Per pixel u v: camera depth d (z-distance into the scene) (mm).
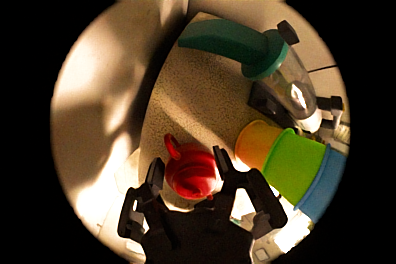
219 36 62
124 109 102
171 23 92
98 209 335
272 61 54
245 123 155
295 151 60
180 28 137
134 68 87
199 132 144
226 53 85
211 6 77
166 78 120
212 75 130
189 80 126
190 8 90
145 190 63
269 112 124
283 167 66
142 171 140
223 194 52
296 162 53
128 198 53
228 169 78
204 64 124
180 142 142
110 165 83
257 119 159
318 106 64
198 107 136
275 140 87
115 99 76
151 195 59
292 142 70
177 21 102
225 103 142
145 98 164
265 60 64
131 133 144
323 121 82
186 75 124
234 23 56
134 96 119
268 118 164
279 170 70
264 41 57
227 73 133
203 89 132
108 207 584
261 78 78
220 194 52
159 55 135
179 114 133
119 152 108
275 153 83
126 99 100
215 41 70
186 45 88
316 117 78
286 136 83
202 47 86
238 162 161
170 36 125
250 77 89
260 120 153
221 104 141
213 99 138
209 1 62
